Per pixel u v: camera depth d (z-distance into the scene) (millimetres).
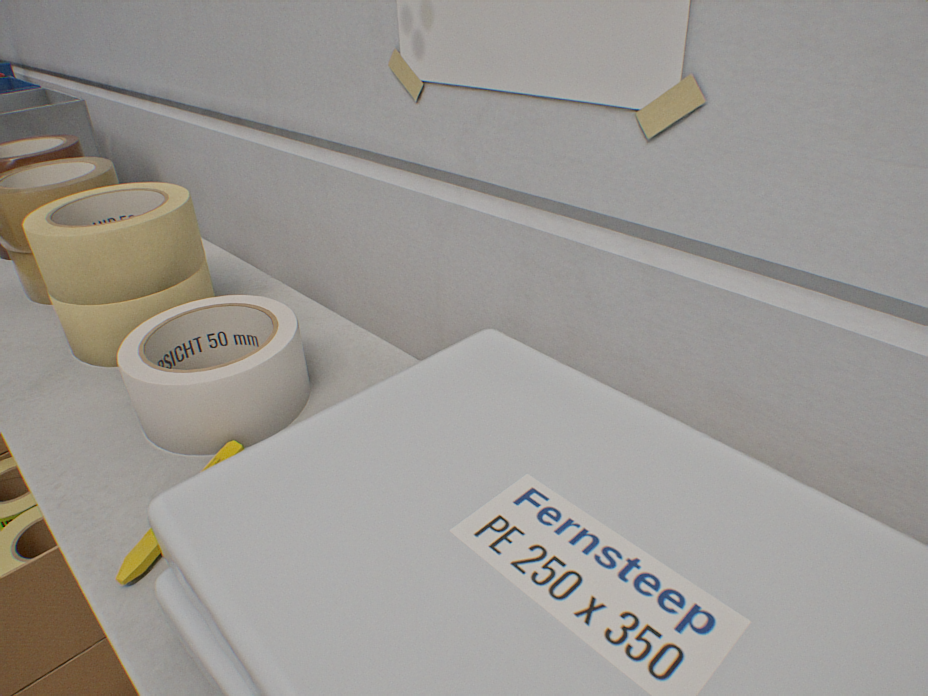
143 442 363
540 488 229
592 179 354
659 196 328
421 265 503
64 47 956
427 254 492
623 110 323
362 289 583
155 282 417
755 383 331
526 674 168
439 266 487
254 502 226
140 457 351
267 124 590
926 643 171
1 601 563
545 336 433
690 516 216
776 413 329
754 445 346
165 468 343
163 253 415
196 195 788
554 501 223
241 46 569
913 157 240
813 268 286
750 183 291
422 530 213
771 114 272
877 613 180
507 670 169
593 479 233
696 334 346
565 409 269
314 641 178
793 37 253
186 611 227
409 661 172
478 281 461
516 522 215
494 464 241
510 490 228
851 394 295
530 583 193
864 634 174
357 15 440
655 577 194
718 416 356
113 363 431
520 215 408
